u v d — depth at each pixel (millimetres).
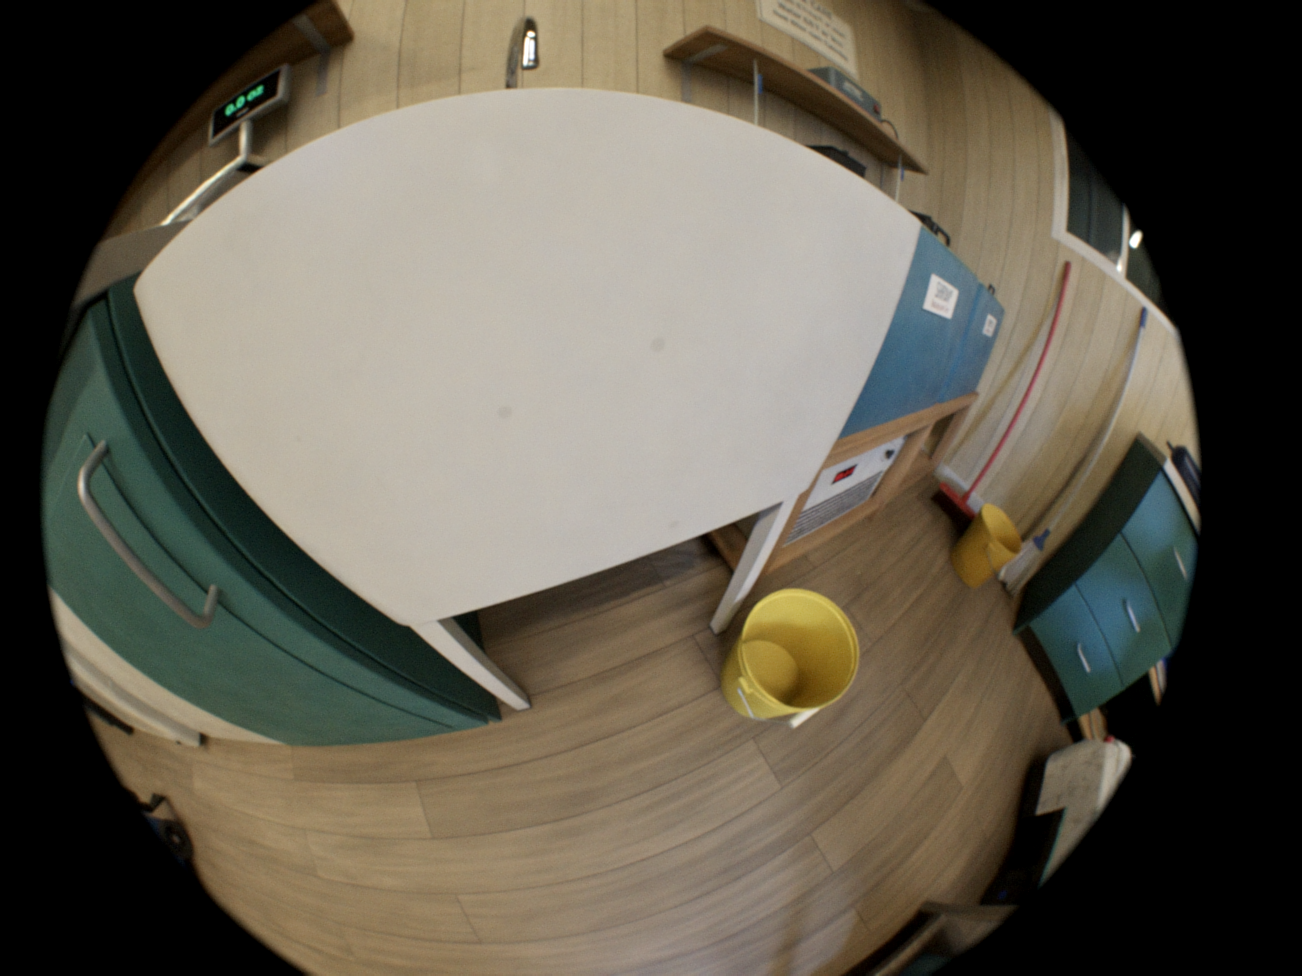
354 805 365
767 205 118
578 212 101
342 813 335
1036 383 548
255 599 138
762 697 472
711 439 234
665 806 471
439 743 543
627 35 215
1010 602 650
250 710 215
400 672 309
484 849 371
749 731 580
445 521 189
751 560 520
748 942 174
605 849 399
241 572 125
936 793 323
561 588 865
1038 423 584
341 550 166
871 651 674
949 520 982
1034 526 663
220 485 116
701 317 159
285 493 122
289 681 207
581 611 817
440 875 295
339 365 102
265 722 252
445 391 135
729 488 294
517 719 610
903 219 135
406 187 68
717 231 124
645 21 181
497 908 258
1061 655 303
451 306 110
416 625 282
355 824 326
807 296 169
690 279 140
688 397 197
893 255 160
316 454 121
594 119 71
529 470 189
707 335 169
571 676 693
